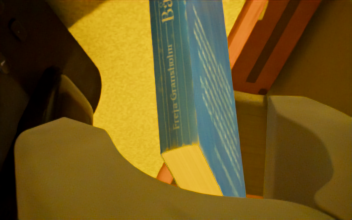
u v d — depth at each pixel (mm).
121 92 641
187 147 366
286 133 248
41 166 219
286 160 250
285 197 253
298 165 244
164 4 397
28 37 546
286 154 250
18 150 243
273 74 1813
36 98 555
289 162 248
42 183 210
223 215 195
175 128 369
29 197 216
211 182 391
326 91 1671
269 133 273
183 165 377
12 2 530
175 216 194
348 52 1610
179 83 377
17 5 534
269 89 1848
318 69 1710
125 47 609
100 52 609
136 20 591
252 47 1747
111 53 611
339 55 1639
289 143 247
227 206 198
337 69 1641
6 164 550
